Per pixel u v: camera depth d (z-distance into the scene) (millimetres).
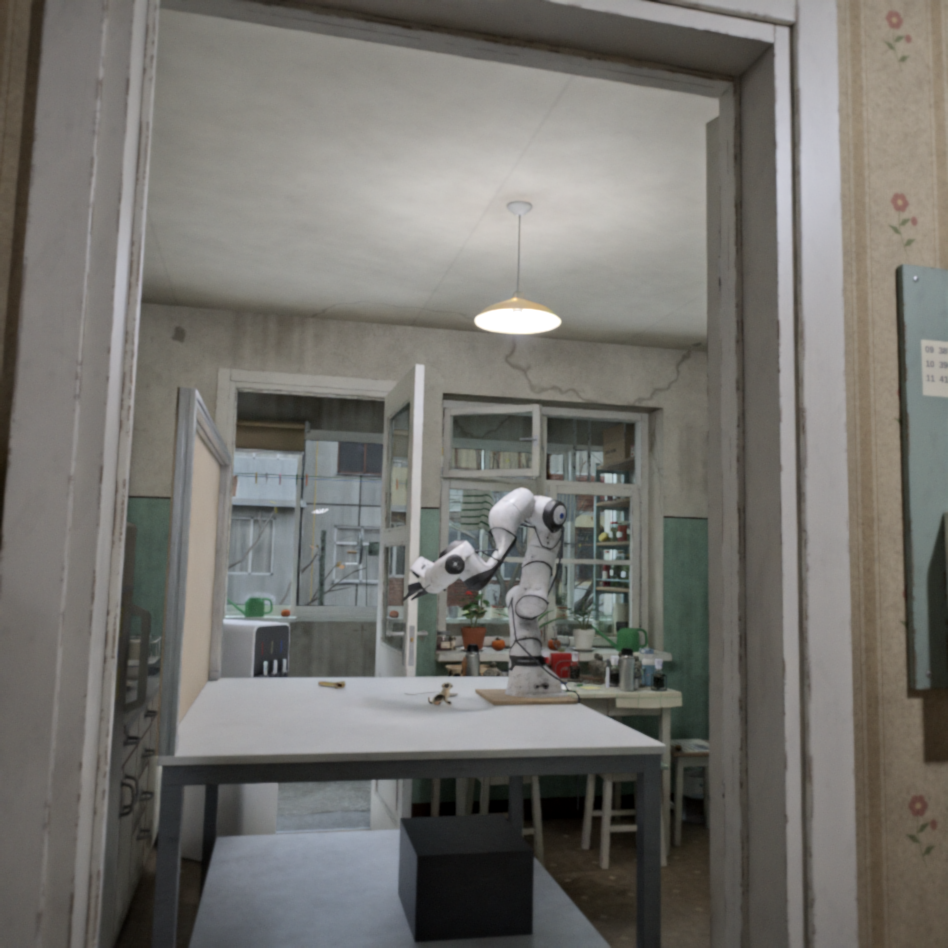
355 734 2440
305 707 2880
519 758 2307
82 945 945
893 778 1117
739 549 1194
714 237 1360
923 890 1112
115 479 1010
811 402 1130
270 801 3991
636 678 4219
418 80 2350
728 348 1267
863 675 1122
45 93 942
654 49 1208
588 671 4811
